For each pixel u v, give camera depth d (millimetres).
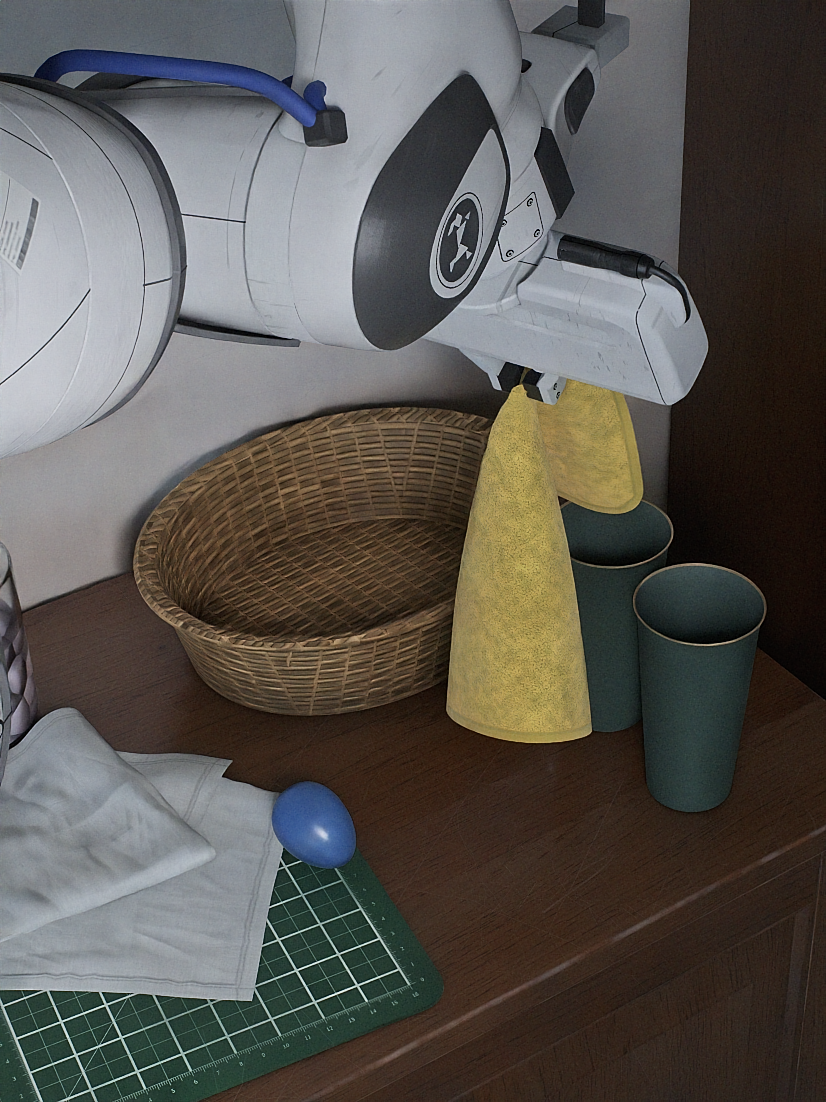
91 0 1202
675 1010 1222
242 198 754
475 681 1085
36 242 518
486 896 1149
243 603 1368
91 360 551
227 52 1271
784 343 1482
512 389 1020
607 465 1084
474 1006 1084
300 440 1404
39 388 535
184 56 1255
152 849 1166
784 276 1454
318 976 1101
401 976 1099
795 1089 1350
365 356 1457
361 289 748
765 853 1168
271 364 1413
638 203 1530
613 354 927
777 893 1213
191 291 782
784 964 1276
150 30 1234
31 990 1101
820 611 1561
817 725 1255
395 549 1412
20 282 512
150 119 777
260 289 765
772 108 1400
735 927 1206
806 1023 1313
